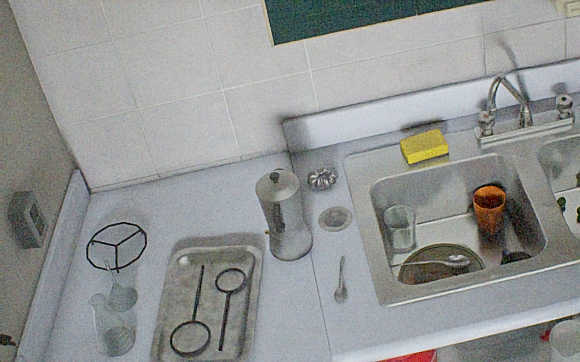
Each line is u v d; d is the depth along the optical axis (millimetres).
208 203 2471
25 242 2161
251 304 2192
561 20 2409
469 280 2160
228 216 2427
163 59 2330
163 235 2417
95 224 2482
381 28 2357
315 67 2407
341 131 2523
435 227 2521
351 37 2363
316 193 2435
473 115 2543
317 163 2510
